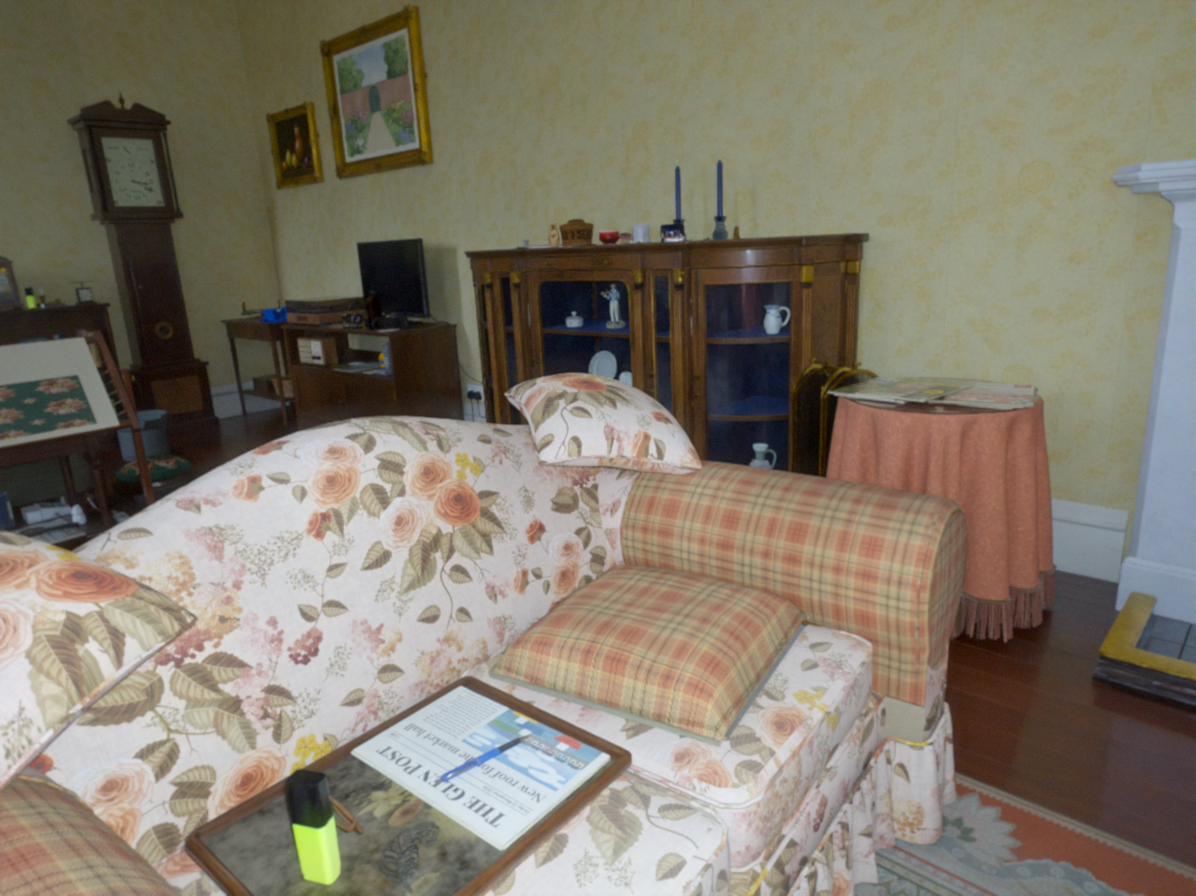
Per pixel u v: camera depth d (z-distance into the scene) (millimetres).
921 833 1456
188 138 5400
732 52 3030
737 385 3151
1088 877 1390
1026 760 1706
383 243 4572
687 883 899
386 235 4882
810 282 2731
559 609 1367
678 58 3197
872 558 1381
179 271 5474
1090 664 2060
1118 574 2500
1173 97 2166
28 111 4732
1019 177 2463
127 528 1095
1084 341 2441
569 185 3755
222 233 5650
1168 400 2144
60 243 4942
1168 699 1881
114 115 4823
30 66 4709
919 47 2576
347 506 1257
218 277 5672
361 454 1309
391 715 1278
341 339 5362
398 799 952
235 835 905
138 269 5069
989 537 2119
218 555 1110
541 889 876
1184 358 2100
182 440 5162
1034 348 2542
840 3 2715
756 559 1508
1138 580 2280
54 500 3862
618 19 3354
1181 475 2162
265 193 5824
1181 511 2181
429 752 1028
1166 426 2161
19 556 894
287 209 5653
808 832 1178
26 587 854
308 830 811
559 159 3761
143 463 2785
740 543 1528
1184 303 2073
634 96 3386
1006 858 1441
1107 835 1482
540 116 3783
